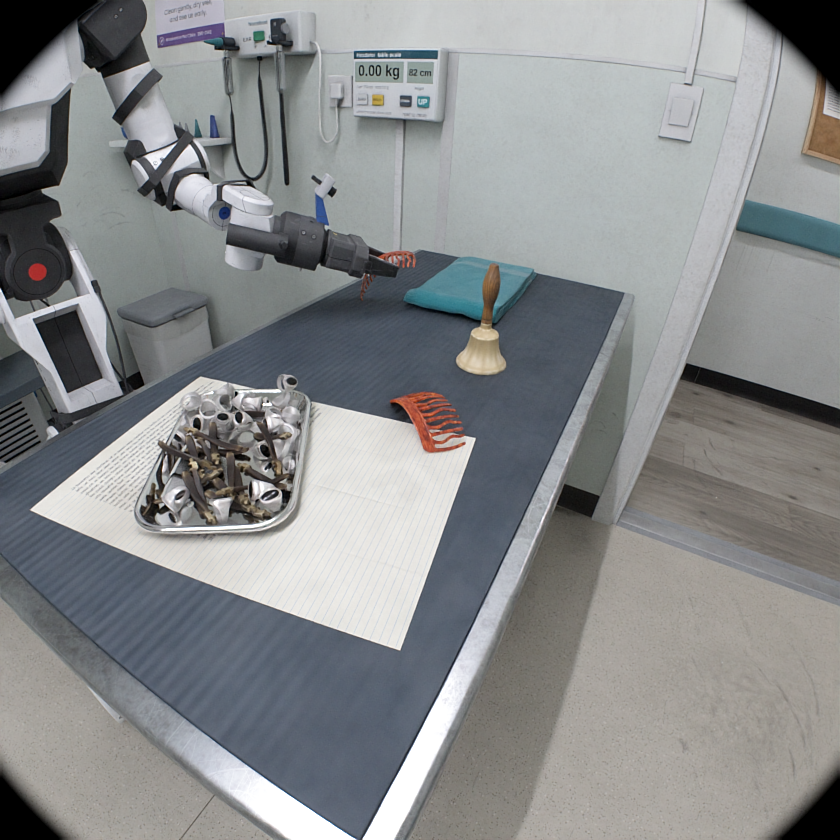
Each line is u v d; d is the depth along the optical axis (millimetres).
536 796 939
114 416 593
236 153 1408
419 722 321
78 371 828
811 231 1848
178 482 500
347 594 403
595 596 1368
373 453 560
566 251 1222
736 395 2393
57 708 997
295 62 1272
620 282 1198
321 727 314
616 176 1072
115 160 1648
